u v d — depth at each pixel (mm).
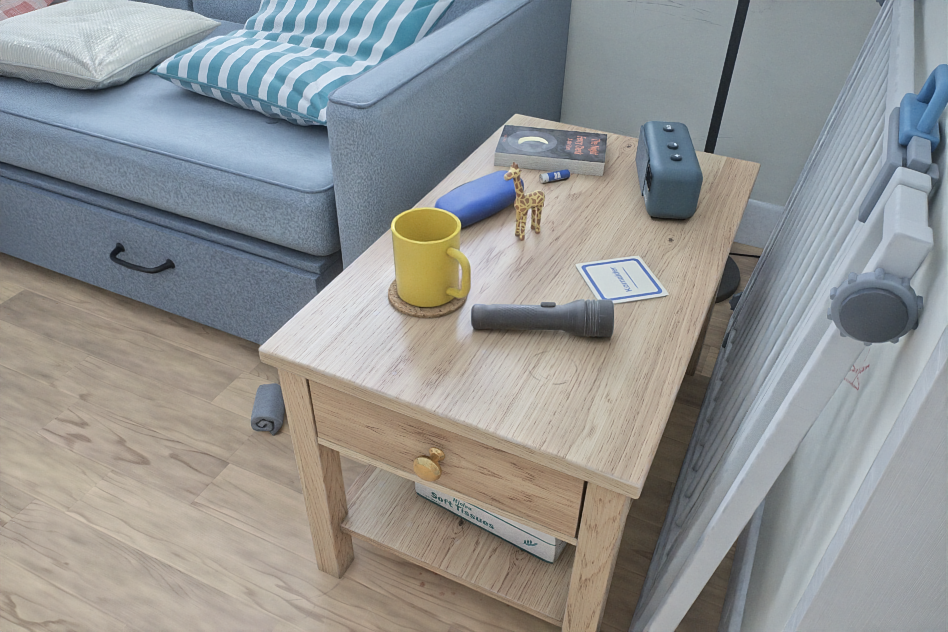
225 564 1126
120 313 1604
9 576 1103
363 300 912
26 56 1405
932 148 589
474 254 998
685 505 1081
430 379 802
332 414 868
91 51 1387
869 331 507
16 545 1145
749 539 1044
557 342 856
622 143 1283
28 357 1486
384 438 849
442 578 1115
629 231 1053
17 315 1592
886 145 664
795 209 1288
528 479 778
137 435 1328
